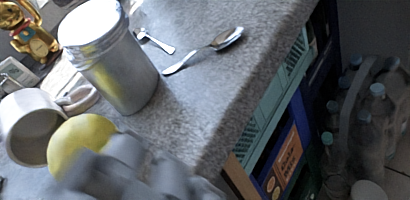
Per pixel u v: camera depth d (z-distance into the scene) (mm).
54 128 453
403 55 808
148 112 339
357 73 779
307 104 835
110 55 302
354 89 758
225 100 273
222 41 333
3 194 422
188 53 366
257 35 304
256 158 536
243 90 271
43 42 684
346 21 840
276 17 303
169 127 299
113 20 295
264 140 542
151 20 507
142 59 342
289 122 696
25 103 374
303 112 720
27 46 669
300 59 581
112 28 287
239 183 336
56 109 372
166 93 341
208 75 313
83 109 409
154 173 98
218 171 268
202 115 280
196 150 257
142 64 340
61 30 304
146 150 93
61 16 802
